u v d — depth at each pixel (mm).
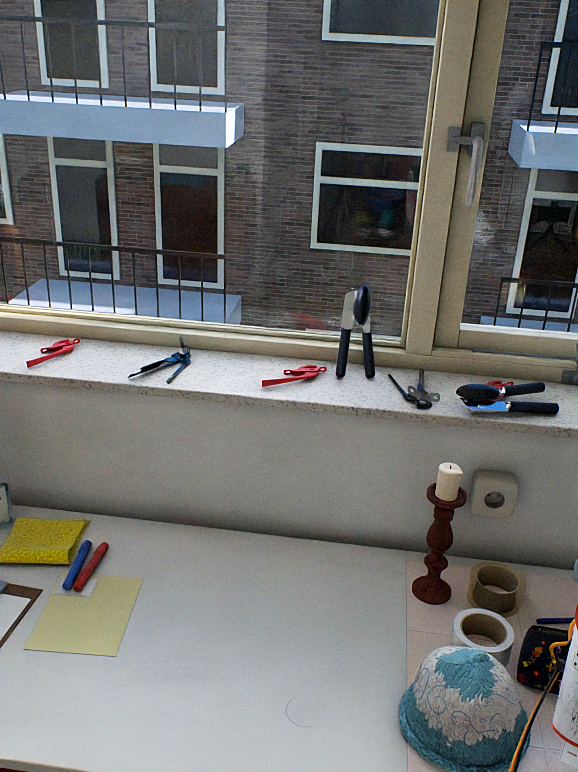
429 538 1407
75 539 1558
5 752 1122
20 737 1146
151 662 1287
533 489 1531
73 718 1180
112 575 1479
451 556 1575
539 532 1573
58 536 1566
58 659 1285
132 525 1624
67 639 1324
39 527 1590
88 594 1426
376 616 1409
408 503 1585
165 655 1303
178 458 1613
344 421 1522
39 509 1662
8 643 1312
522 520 1566
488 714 1100
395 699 1239
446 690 1125
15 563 1499
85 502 1698
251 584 1473
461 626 1326
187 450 1602
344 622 1391
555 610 1441
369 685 1263
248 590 1457
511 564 1560
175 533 1606
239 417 1550
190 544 1575
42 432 1631
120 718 1184
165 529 1617
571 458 1490
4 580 1454
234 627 1368
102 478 1663
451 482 1343
